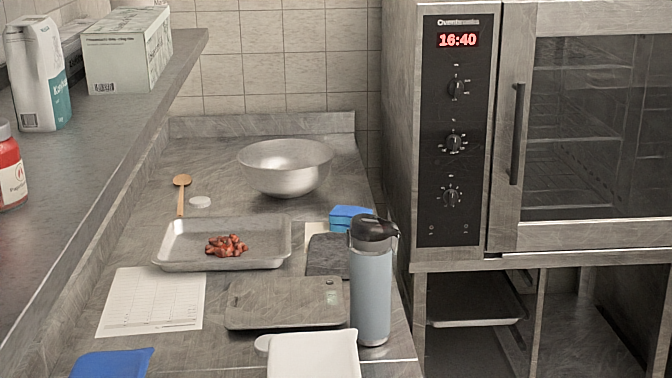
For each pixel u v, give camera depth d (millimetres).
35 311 566
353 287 1364
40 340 1299
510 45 1881
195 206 2049
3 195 706
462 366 2500
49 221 698
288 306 1511
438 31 1861
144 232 1904
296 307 1507
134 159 922
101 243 1701
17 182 717
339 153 2477
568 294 2961
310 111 2679
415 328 2227
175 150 2532
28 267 610
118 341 1433
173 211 2031
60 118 981
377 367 1340
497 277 2575
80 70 1255
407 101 2033
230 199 2107
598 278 2982
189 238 1859
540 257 2117
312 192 2149
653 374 2343
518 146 1921
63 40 1229
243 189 2179
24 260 622
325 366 1155
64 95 1004
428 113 1939
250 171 2037
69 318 1453
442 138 1968
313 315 1477
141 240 1859
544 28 1871
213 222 1891
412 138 1969
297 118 2661
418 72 1898
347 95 2666
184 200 2105
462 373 2464
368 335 1383
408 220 2093
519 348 2612
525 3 1844
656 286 2499
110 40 1130
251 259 1663
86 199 748
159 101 1114
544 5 1849
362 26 2577
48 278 597
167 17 1414
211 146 2568
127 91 1162
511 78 1914
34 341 1295
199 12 2526
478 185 2025
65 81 1014
